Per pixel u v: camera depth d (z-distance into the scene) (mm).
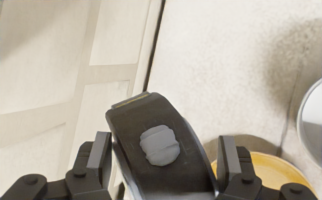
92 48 463
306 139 530
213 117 590
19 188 204
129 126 250
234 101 582
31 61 358
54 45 384
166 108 255
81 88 461
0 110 337
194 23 585
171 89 597
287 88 566
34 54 359
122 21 512
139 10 552
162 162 232
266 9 565
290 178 565
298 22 557
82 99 469
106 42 485
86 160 235
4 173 362
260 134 578
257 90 574
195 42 588
